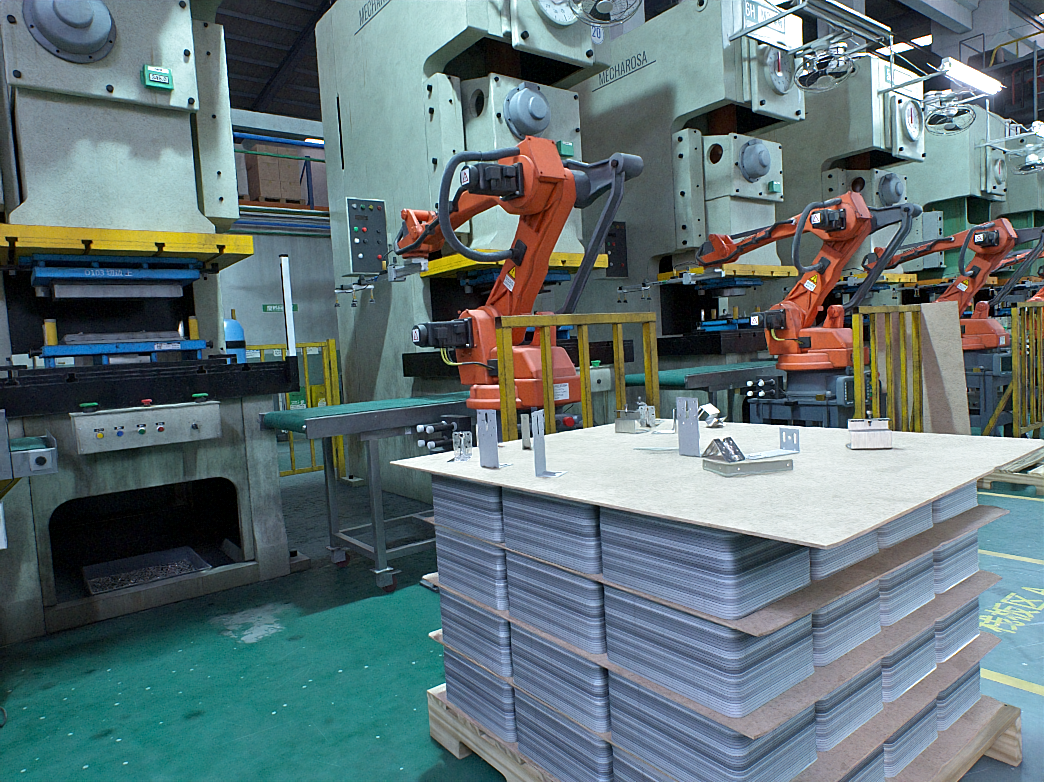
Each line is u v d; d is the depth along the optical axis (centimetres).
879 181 712.0
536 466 150.5
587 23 434.7
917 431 423.8
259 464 335.8
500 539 157.5
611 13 950.1
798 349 436.7
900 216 410.5
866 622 132.3
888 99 690.6
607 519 126.8
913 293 984.1
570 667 139.1
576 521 133.7
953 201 859.8
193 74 316.2
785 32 586.8
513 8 401.7
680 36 566.1
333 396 582.6
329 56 545.7
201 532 427.8
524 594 149.8
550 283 476.9
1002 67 1307.6
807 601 112.6
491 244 426.7
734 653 107.5
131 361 317.8
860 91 688.2
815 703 123.8
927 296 969.8
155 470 308.6
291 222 1158.1
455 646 176.3
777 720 106.8
